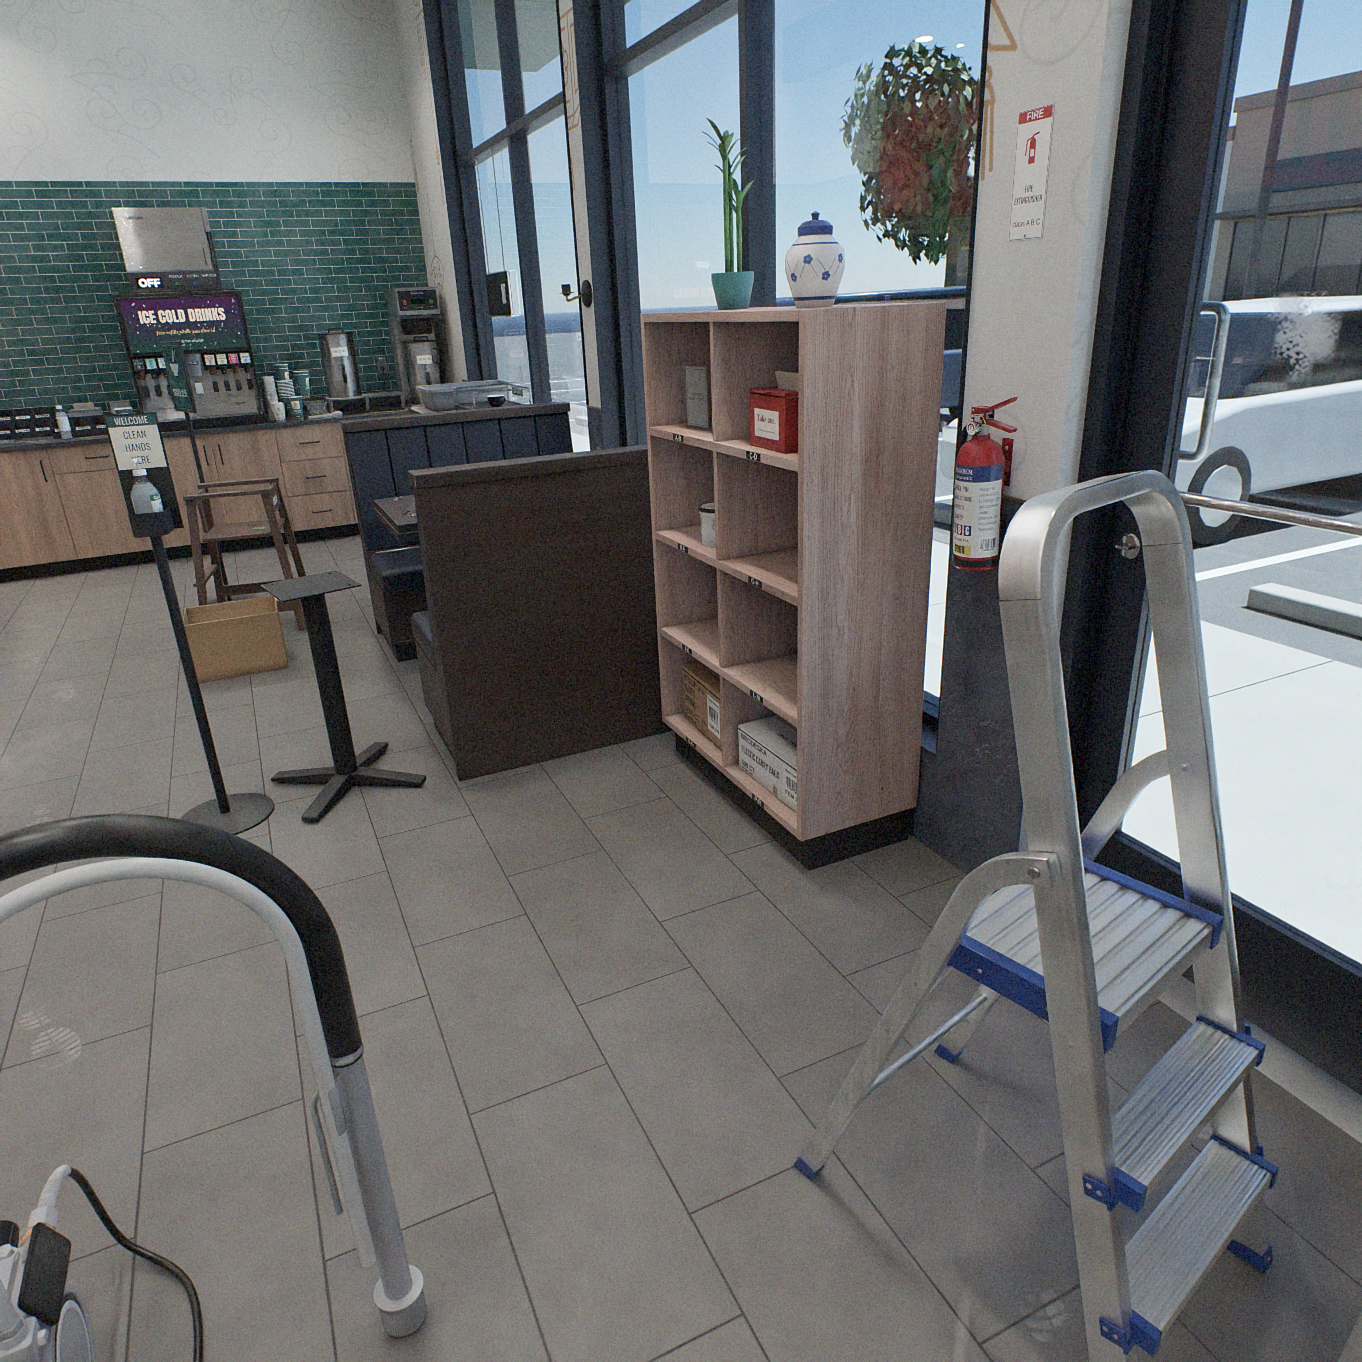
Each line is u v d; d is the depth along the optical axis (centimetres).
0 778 348.8
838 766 258.7
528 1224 169.5
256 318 697.1
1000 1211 167.8
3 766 358.4
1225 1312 149.7
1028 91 195.7
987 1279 156.4
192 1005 228.0
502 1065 205.4
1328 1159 174.6
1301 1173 172.1
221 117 650.0
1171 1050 144.5
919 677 260.8
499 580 312.7
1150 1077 139.6
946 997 219.0
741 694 293.7
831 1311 152.6
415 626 354.7
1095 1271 128.3
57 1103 201.0
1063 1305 151.9
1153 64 179.1
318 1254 165.9
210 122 648.3
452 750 330.6
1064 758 114.3
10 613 553.0
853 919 247.7
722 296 271.7
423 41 613.6
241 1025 220.7
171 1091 202.7
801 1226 166.8
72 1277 163.9
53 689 432.8
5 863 105.3
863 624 246.4
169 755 360.9
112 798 330.0
